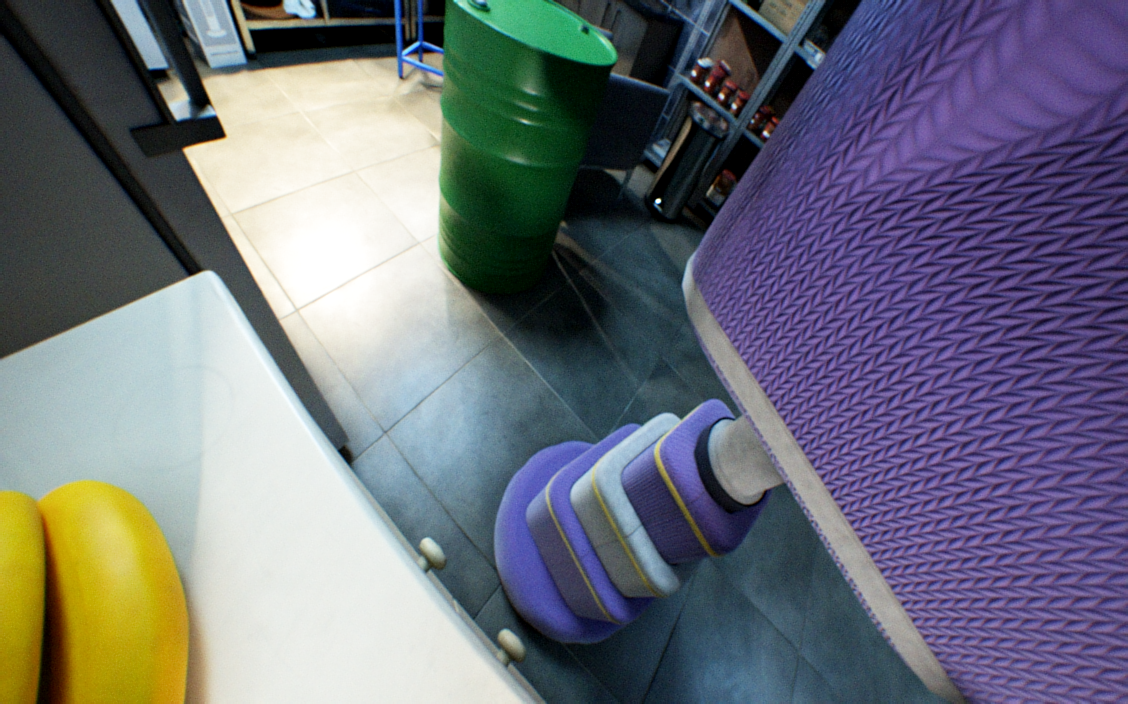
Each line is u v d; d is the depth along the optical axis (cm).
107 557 10.8
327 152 156.0
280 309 112.4
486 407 124.8
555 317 156.5
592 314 165.6
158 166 29.3
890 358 16.7
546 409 133.2
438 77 228.7
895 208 15.1
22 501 10.1
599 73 91.4
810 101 17.0
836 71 15.4
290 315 112.8
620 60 219.4
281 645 14.4
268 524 16.4
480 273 141.5
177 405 17.0
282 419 18.9
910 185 14.5
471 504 107.3
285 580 15.6
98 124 24.4
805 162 17.6
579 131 104.1
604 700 93.0
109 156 26.4
